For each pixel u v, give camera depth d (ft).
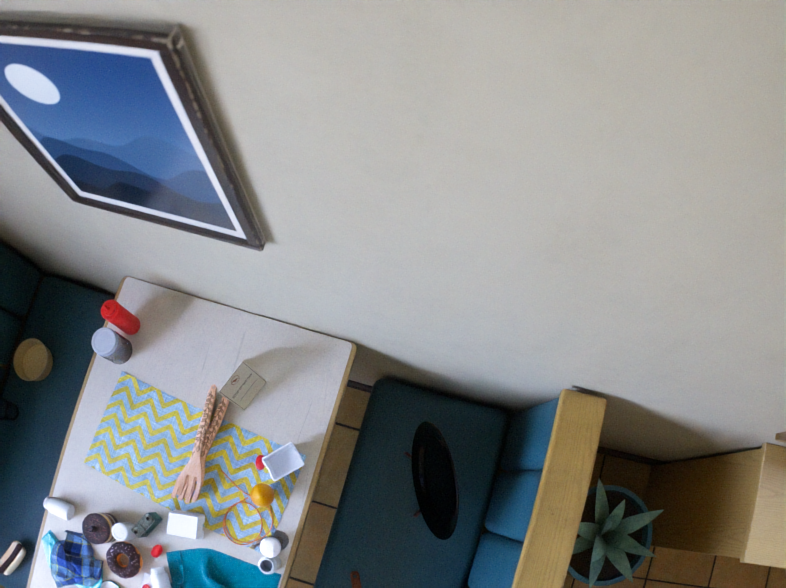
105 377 5.195
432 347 4.766
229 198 2.862
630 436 6.064
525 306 3.339
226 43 1.825
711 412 4.333
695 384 3.783
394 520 5.766
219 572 4.697
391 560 5.643
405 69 1.743
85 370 6.163
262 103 2.128
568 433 4.524
